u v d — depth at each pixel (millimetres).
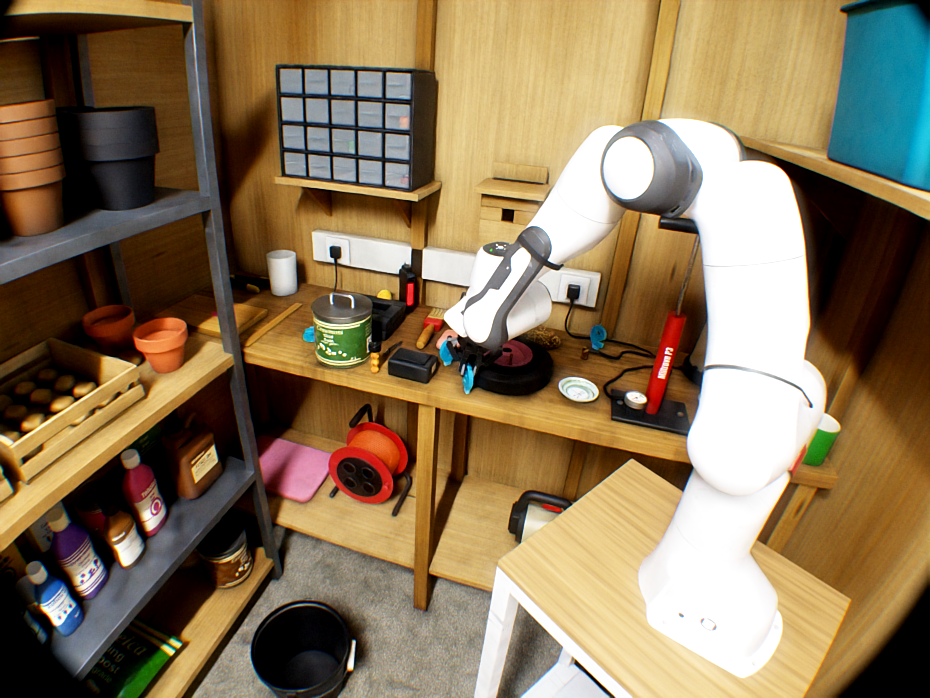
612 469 1661
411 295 1462
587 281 1370
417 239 1473
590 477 1700
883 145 548
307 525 1527
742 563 588
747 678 551
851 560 862
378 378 1154
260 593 1500
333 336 1137
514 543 1526
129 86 1175
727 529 558
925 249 816
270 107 1472
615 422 1060
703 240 526
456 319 935
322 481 1688
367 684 1274
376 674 1303
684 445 1000
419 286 1536
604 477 1684
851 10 619
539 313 851
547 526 786
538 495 1433
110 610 902
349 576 1598
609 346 1382
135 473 1037
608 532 780
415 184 1258
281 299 1516
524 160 1331
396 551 1468
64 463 780
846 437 994
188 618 1276
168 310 1349
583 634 616
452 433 1792
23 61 875
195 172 1476
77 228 758
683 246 1305
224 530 1406
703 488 584
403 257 1510
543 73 1230
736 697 529
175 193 1008
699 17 1080
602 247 1368
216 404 1765
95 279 1152
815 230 1190
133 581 977
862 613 766
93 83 1070
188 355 1144
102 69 1084
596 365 1280
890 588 709
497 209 1218
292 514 1561
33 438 722
